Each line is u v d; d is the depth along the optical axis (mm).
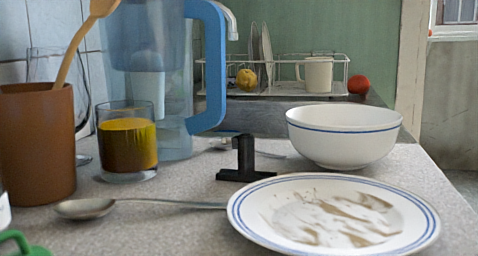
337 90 1239
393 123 544
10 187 475
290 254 335
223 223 433
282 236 385
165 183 548
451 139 3066
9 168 467
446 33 2922
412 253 369
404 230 382
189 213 458
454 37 2889
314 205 460
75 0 758
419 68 1448
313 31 1483
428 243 346
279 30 1503
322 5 1458
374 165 601
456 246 379
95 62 831
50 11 689
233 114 1152
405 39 1424
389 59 1458
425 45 1428
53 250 387
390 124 541
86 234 416
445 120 3043
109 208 441
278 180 500
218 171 590
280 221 424
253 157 541
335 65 1496
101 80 855
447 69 2962
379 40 1450
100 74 851
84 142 755
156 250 383
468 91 2970
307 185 493
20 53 623
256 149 661
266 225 403
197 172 587
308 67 1182
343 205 458
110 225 434
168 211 464
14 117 450
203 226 428
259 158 644
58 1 710
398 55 1443
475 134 3027
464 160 3083
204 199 495
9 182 473
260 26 1512
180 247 388
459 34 2908
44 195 482
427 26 1413
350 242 380
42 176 476
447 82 2981
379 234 394
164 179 563
